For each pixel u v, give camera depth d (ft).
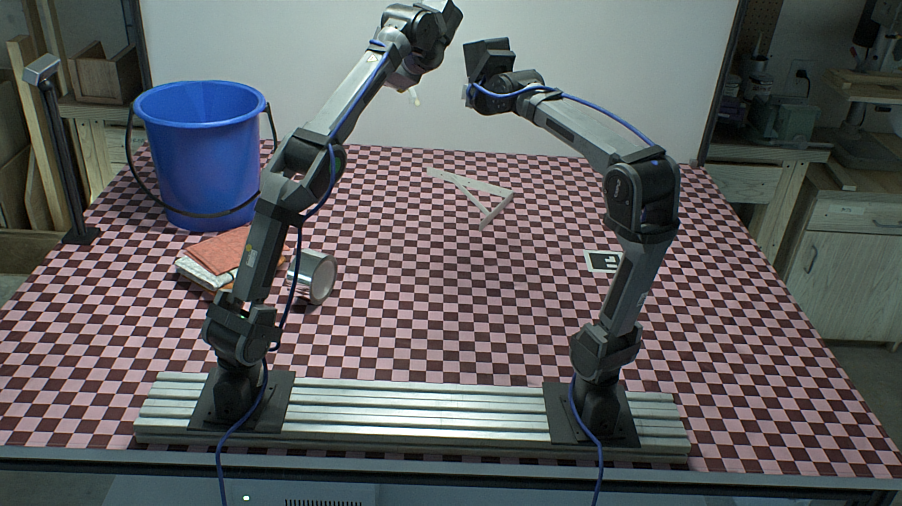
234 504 5.537
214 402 3.544
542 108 3.438
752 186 8.053
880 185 8.511
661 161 3.094
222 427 3.577
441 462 3.695
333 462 3.684
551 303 4.918
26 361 4.092
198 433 3.617
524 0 6.194
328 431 3.630
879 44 8.804
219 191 5.216
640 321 4.816
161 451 3.626
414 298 4.857
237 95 5.550
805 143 7.080
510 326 4.673
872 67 8.945
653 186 3.034
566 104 3.462
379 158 6.650
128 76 7.534
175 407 3.700
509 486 3.847
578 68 6.516
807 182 8.555
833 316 9.311
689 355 4.550
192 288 4.779
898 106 9.810
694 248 5.673
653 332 4.725
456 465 3.708
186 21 6.248
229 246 4.898
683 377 4.369
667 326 4.790
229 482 6.266
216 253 4.815
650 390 4.251
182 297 4.690
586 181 6.546
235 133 5.059
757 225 8.500
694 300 5.068
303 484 5.479
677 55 6.465
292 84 6.558
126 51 7.501
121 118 7.447
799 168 8.011
